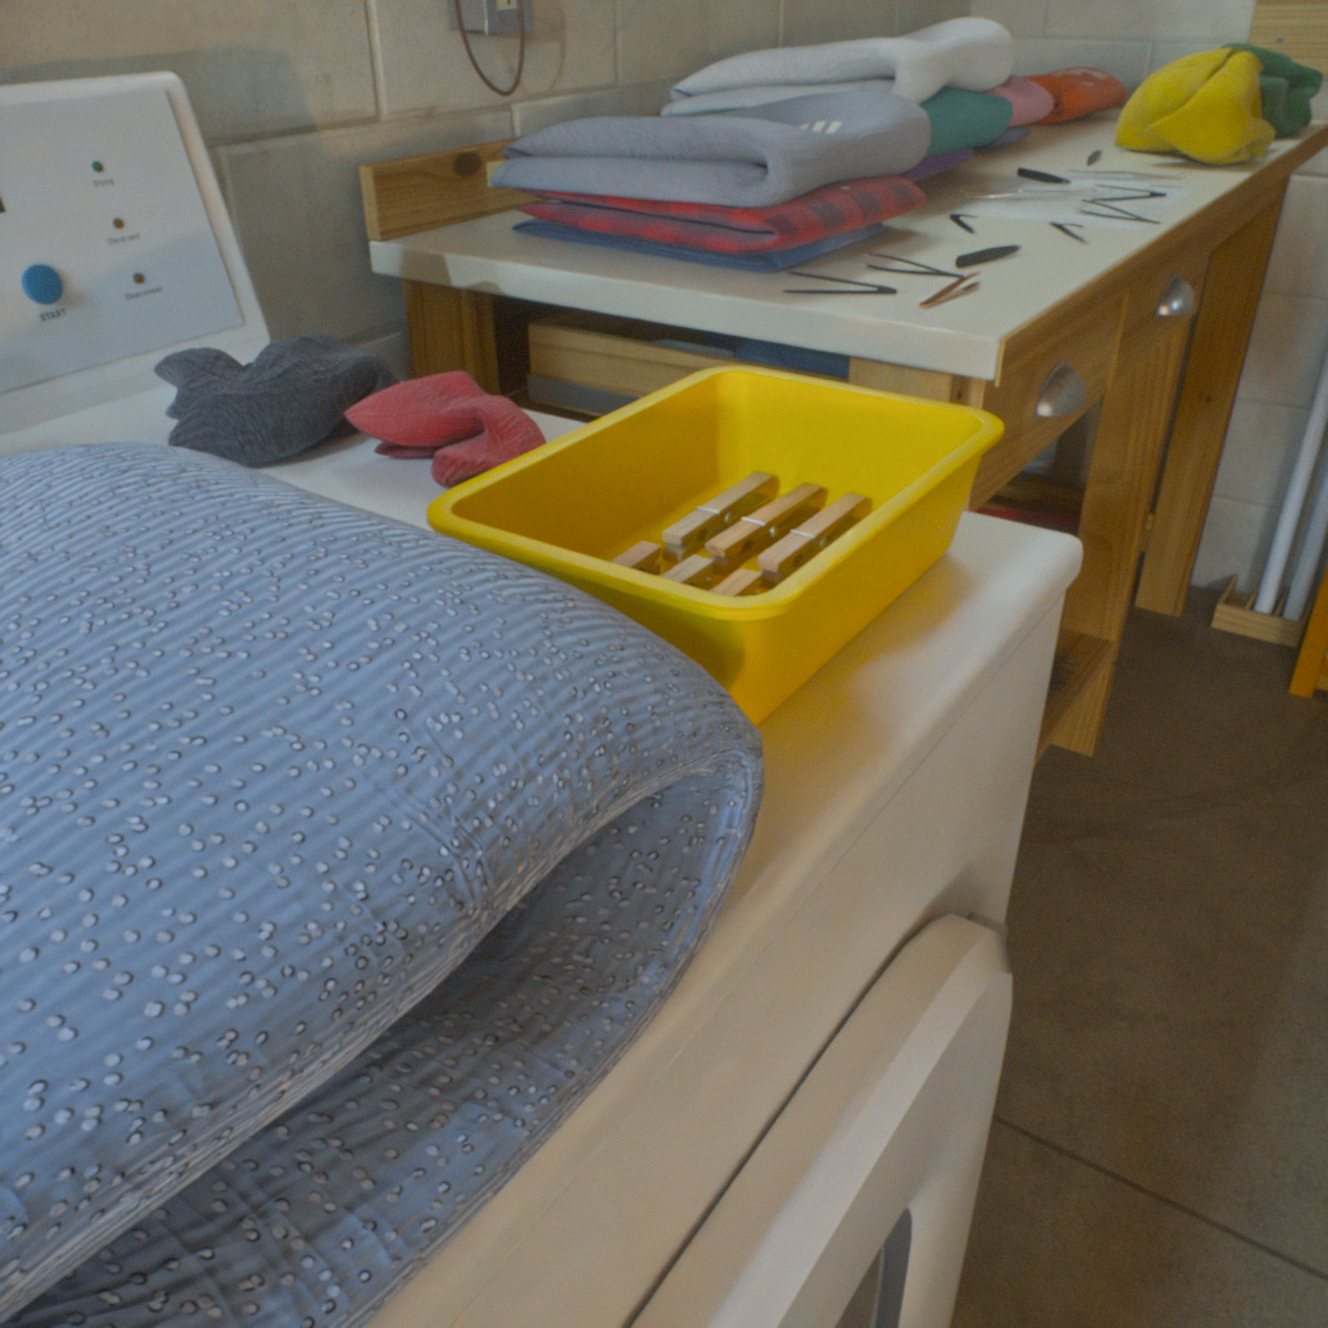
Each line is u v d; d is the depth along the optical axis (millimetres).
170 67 995
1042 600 513
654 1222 354
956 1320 1169
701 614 371
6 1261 169
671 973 297
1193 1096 1395
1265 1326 1162
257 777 235
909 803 453
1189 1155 1327
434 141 1255
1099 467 1763
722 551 505
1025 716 575
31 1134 174
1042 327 944
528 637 288
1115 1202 1278
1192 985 1543
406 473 624
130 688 247
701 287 1018
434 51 1222
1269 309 2202
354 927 218
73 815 221
